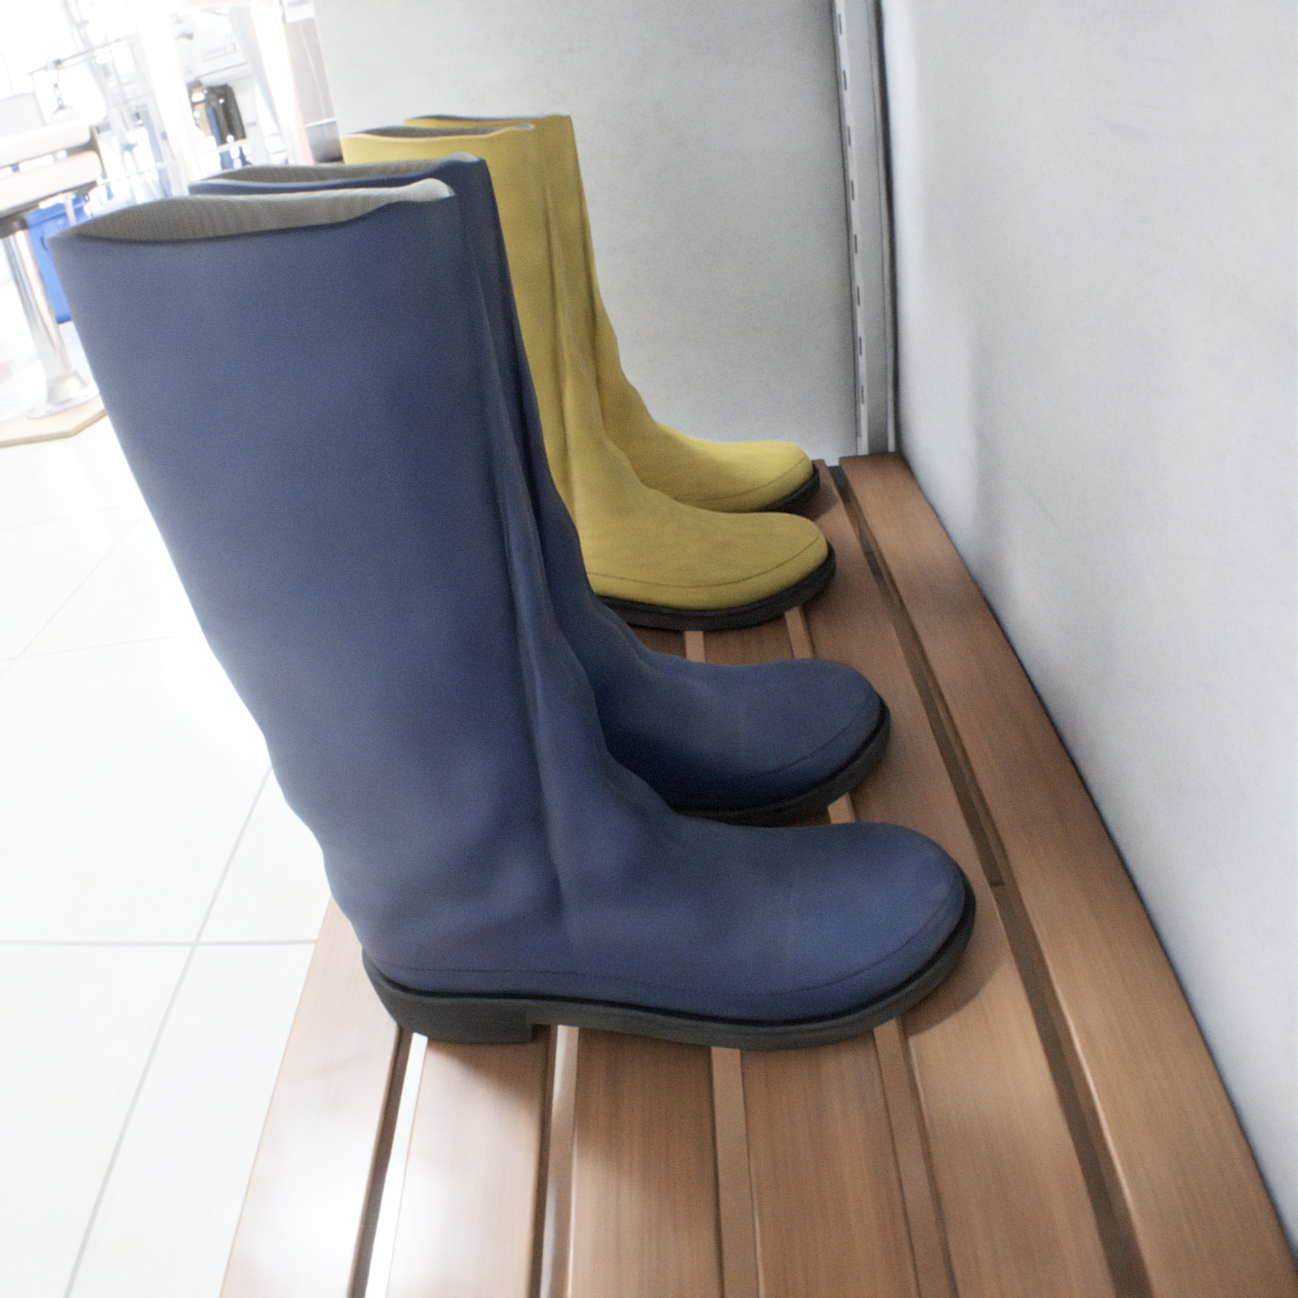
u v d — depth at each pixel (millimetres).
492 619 310
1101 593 472
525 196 553
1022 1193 330
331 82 781
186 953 630
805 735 516
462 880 367
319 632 296
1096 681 491
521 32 761
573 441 647
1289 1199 292
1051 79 414
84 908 677
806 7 746
